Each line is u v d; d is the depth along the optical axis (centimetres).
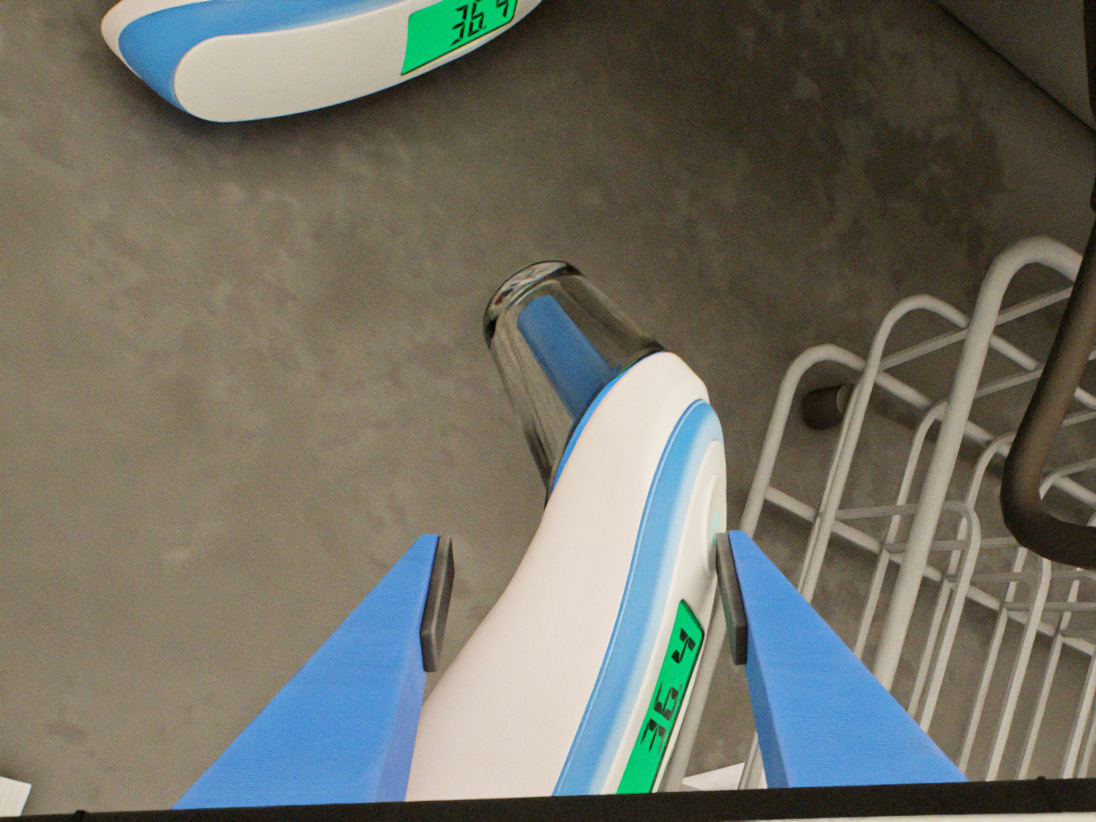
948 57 49.1
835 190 47.1
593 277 42.6
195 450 37.0
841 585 48.6
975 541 38.9
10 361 34.7
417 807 10.8
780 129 45.7
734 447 45.7
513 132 41.0
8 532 34.9
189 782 37.5
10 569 35.0
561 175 41.8
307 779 15.3
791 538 47.3
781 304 46.3
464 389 40.7
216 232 36.9
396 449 39.7
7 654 35.1
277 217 37.7
